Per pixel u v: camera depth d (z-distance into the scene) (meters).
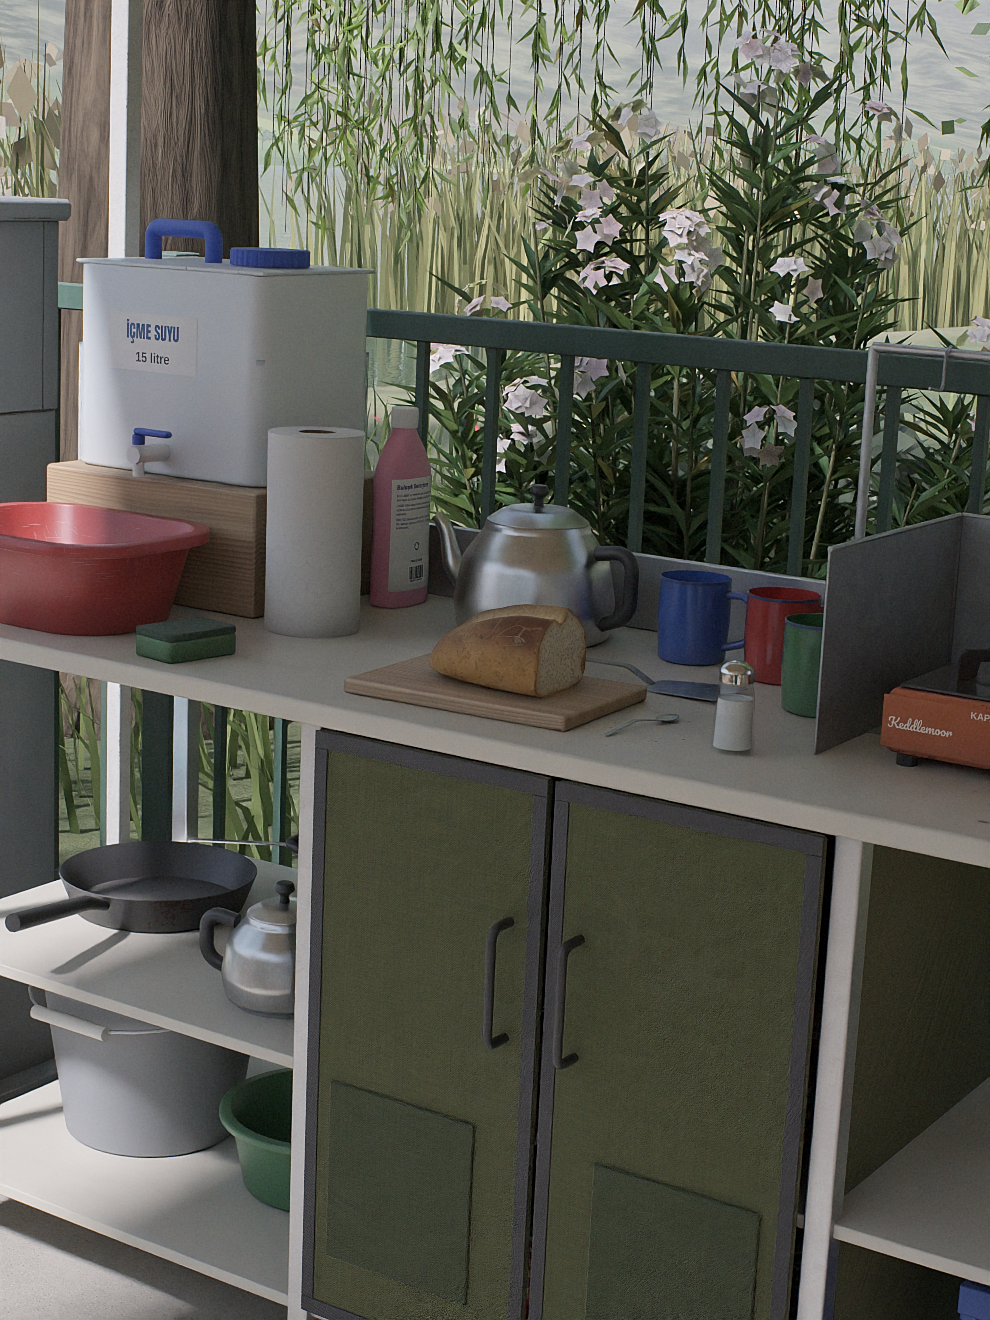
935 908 2.215
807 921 2.013
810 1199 2.072
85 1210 2.644
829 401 4.041
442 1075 2.272
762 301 4.046
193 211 5.294
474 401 3.870
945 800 2.017
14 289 3.063
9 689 3.171
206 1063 2.775
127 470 2.794
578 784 2.132
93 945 2.720
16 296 3.068
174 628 2.450
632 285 4.150
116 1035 2.733
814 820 1.987
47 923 2.790
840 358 2.842
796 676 2.301
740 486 3.907
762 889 2.036
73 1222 2.642
